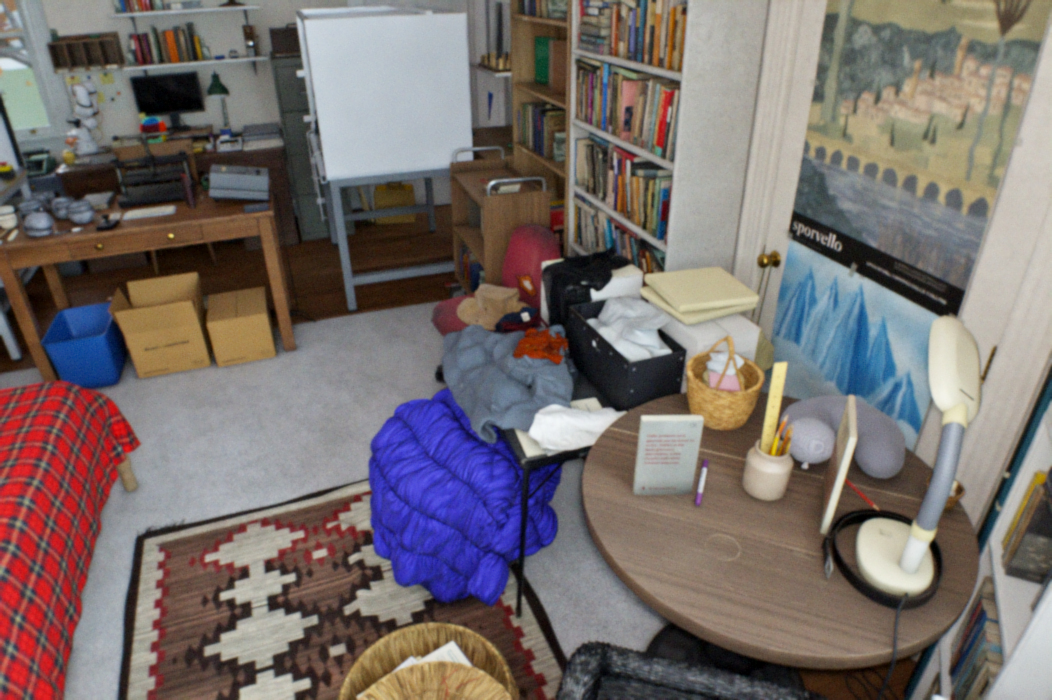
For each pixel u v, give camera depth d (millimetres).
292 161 4858
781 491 1527
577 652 1550
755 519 1487
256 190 3405
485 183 3574
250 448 2920
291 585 2259
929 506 1227
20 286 3062
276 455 2877
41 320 4038
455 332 2358
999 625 1262
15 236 3028
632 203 2630
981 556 1472
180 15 4730
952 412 1204
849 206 1959
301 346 3707
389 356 3603
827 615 1258
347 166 3647
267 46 5022
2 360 3614
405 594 2227
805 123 2070
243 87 5097
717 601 1289
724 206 2398
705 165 2291
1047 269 1423
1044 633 1113
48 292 4402
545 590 2243
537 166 3937
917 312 1798
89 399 2384
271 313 4029
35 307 4201
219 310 3513
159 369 3443
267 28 4965
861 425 1654
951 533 1443
